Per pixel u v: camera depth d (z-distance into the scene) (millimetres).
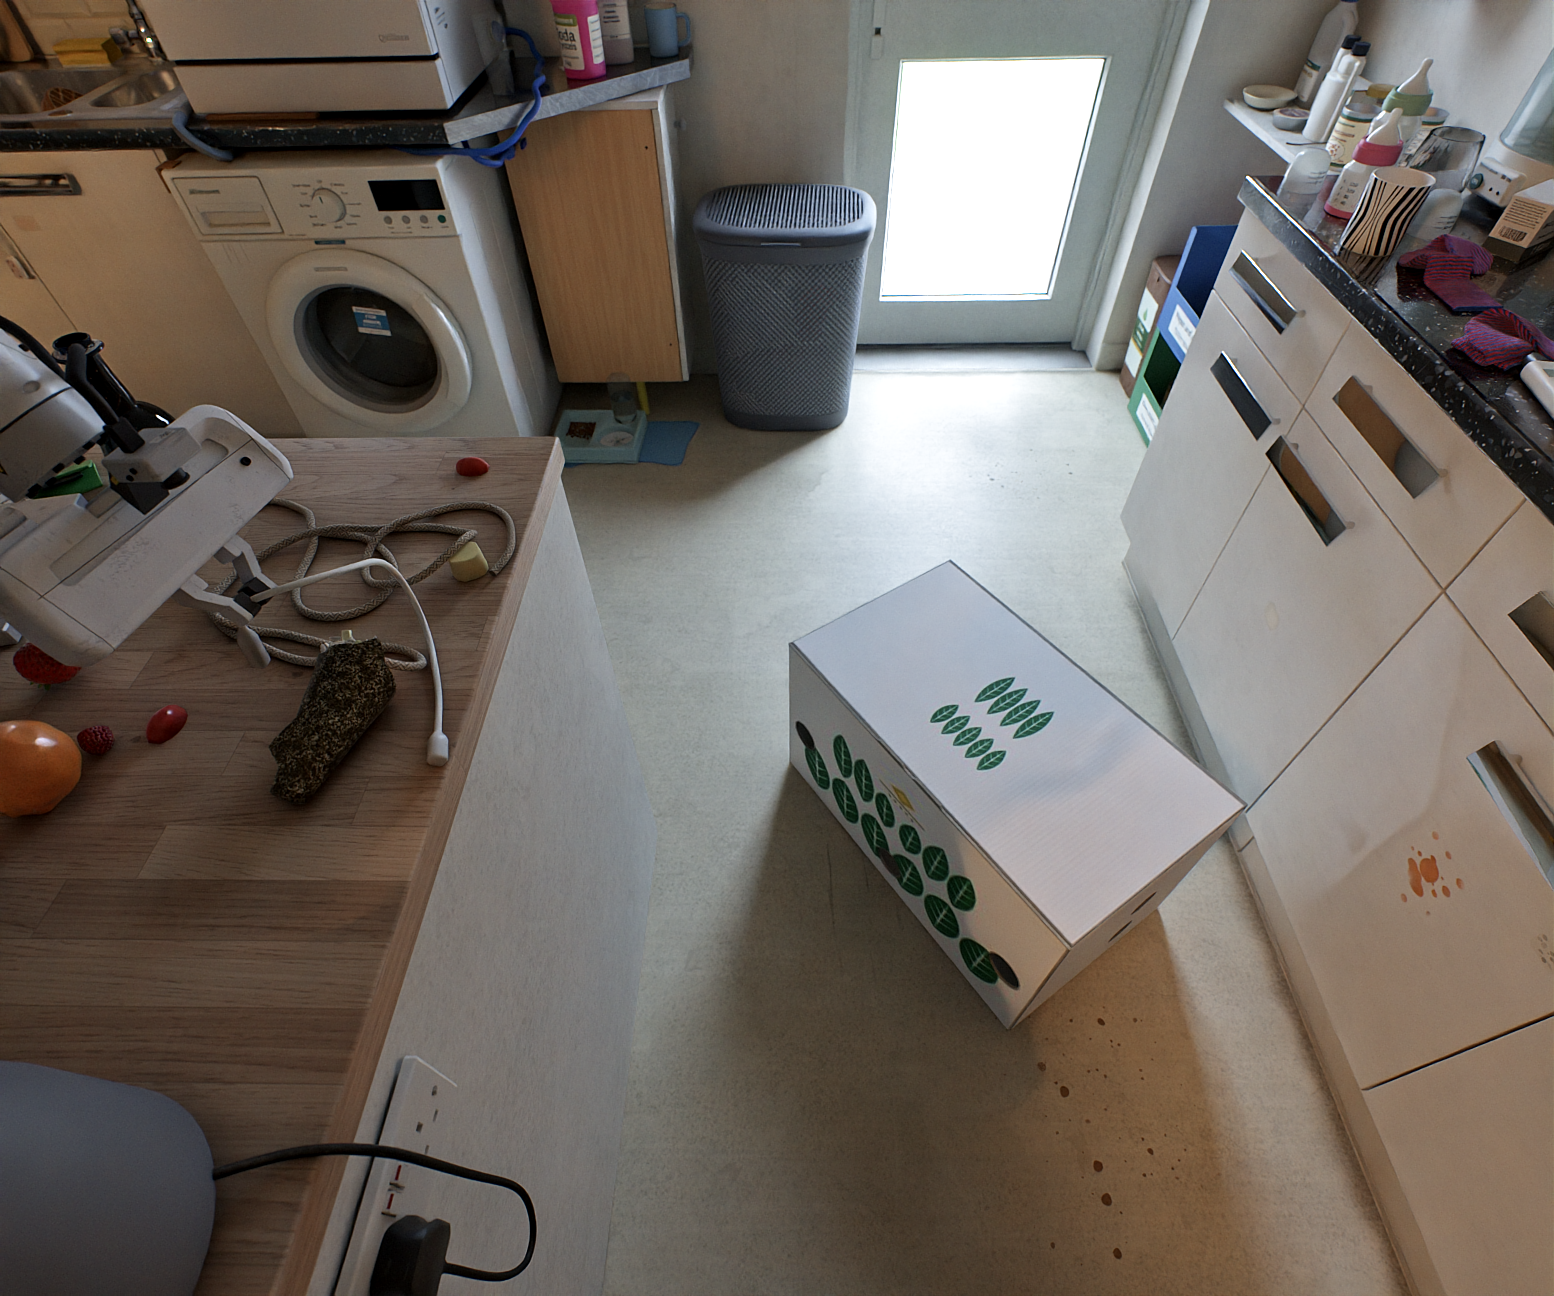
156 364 2076
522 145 1851
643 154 1933
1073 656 1844
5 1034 484
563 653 919
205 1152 424
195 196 1701
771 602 1975
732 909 1461
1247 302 1389
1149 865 1099
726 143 2175
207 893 541
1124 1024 1319
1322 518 1153
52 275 1901
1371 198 1111
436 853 581
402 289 1814
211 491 547
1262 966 1376
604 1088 1119
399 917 529
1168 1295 1091
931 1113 1240
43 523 469
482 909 678
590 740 1042
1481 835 919
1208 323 1519
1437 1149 982
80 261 1874
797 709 1487
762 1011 1343
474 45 1790
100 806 587
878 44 2123
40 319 1986
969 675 1325
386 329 1981
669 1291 1104
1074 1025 1319
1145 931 1420
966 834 1135
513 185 1990
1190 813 1150
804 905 1463
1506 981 887
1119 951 1398
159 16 1545
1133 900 1086
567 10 1718
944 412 2512
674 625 1931
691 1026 1330
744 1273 1115
